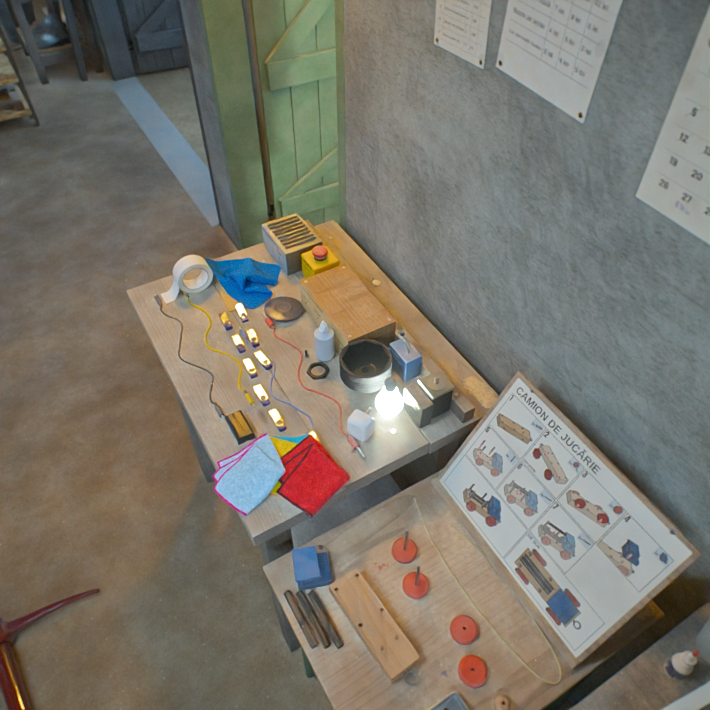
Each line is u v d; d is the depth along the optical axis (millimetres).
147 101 4124
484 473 1276
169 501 2171
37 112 4009
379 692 1093
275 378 1440
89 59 4552
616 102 884
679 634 1071
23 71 4402
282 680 1795
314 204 3031
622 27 832
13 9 3927
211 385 1416
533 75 998
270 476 1226
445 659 1131
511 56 1023
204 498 2181
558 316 1172
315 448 1269
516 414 1227
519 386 1225
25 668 1805
